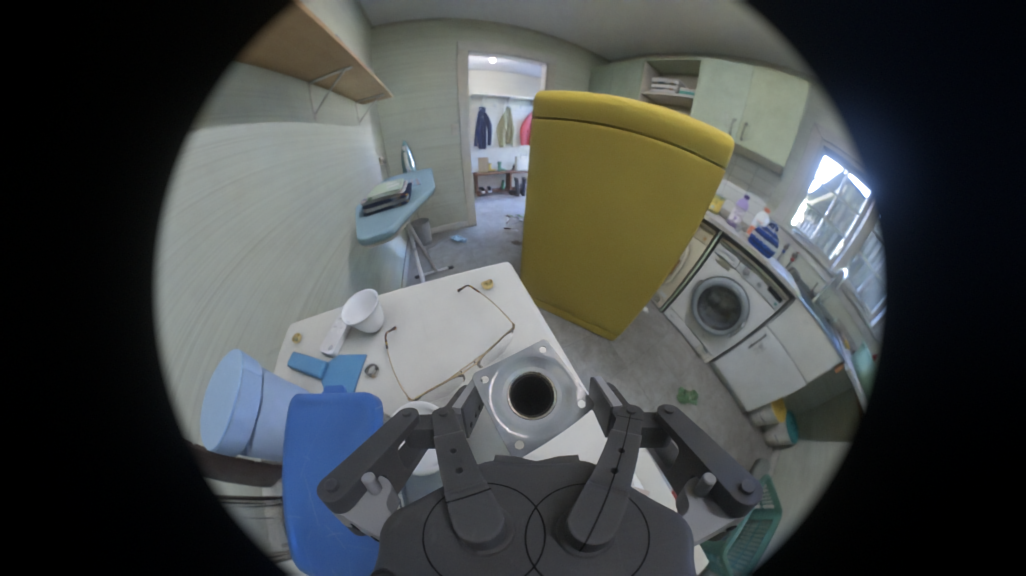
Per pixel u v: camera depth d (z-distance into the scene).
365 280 0.752
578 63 1.072
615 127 0.472
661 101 0.887
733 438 0.507
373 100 0.611
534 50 0.905
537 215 0.876
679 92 0.638
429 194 0.611
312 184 0.354
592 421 0.161
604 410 0.078
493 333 0.239
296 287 0.295
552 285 1.128
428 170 1.009
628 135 0.447
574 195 0.714
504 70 1.742
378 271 0.935
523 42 0.817
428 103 1.055
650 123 0.377
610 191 0.621
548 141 0.609
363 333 0.217
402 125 1.103
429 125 1.217
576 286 1.029
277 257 0.228
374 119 0.851
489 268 0.334
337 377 0.160
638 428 0.052
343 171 0.559
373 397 0.109
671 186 0.473
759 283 0.528
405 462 0.051
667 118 0.333
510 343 0.230
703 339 0.967
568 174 0.666
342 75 0.225
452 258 1.730
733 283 0.690
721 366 0.828
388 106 0.911
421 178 0.808
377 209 0.453
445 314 0.256
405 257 1.586
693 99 0.562
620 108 0.395
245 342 0.108
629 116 0.399
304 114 0.204
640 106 0.358
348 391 0.152
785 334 0.377
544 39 0.813
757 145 0.350
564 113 0.500
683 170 0.412
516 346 0.227
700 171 0.374
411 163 1.064
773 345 0.450
